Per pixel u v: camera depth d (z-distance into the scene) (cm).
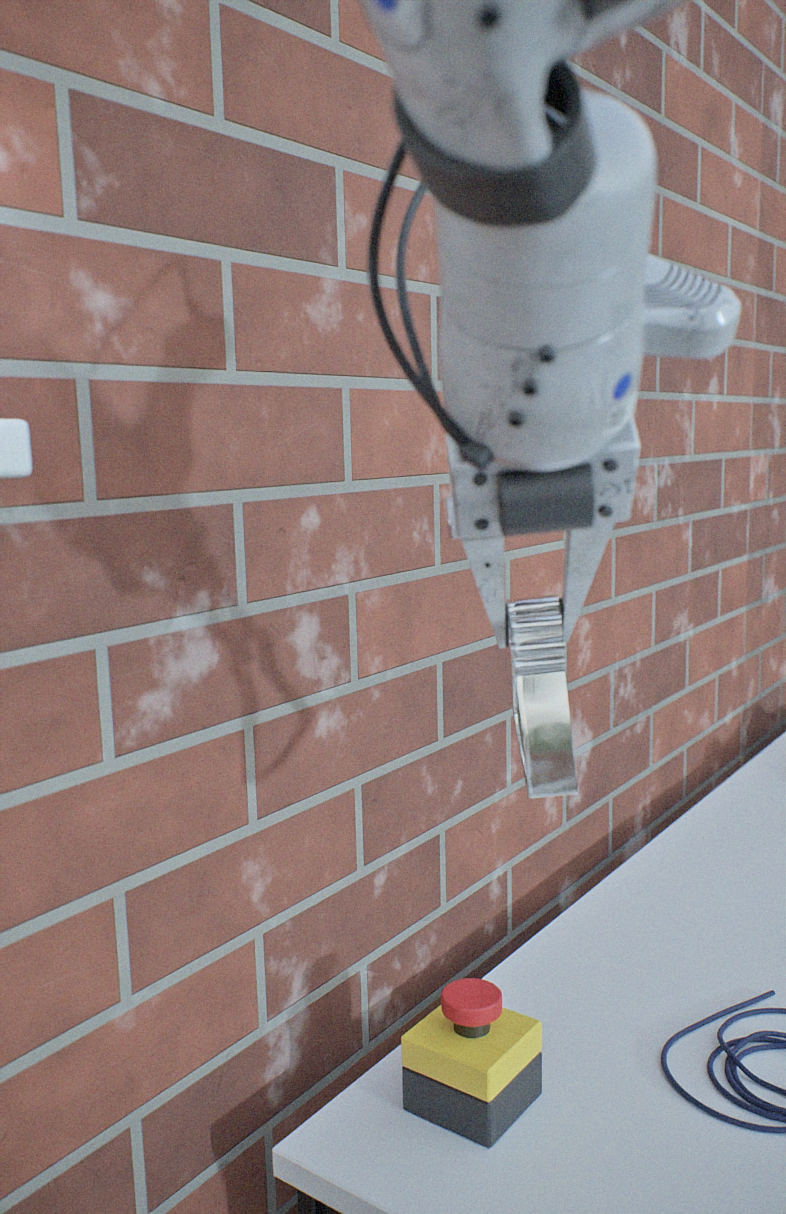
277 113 66.0
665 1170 61.9
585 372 34.8
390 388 77.8
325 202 70.3
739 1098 68.4
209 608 64.7
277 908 72.2
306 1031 75.9
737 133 131.7
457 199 29.6
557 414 35.9
